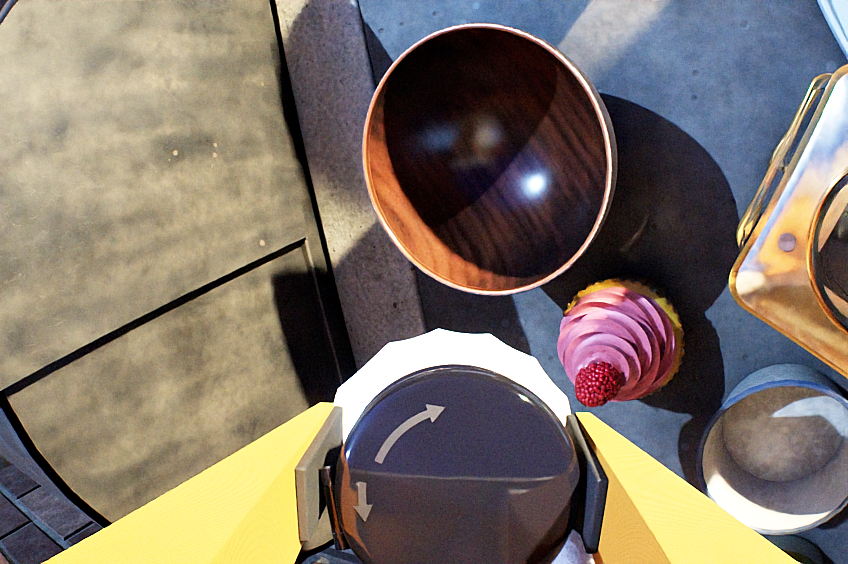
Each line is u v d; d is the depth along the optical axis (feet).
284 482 0.281
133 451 0.930
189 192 1.028
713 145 0.835
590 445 0.338
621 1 0.836
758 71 0.758
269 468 0.278
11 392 0.749
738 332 0.899
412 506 0.305
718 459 0.917
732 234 0.860
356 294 1.322
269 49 1.198
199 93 1.044
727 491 0.892
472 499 0.305
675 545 0.201
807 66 0.712
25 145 0.752
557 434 0.312
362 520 0.305
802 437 0.862
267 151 1.194
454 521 0.303
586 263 1.014
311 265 1.316
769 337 0.870
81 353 0.862
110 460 0.889
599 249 0.994
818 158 0.468
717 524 0.215
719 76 0.795
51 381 0.811
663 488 0.257
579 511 0.324
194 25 1.026
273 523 0.261
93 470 0.858
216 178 1.081
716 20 0.767
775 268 0.524
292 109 1.273
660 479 0.269
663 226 0.920
